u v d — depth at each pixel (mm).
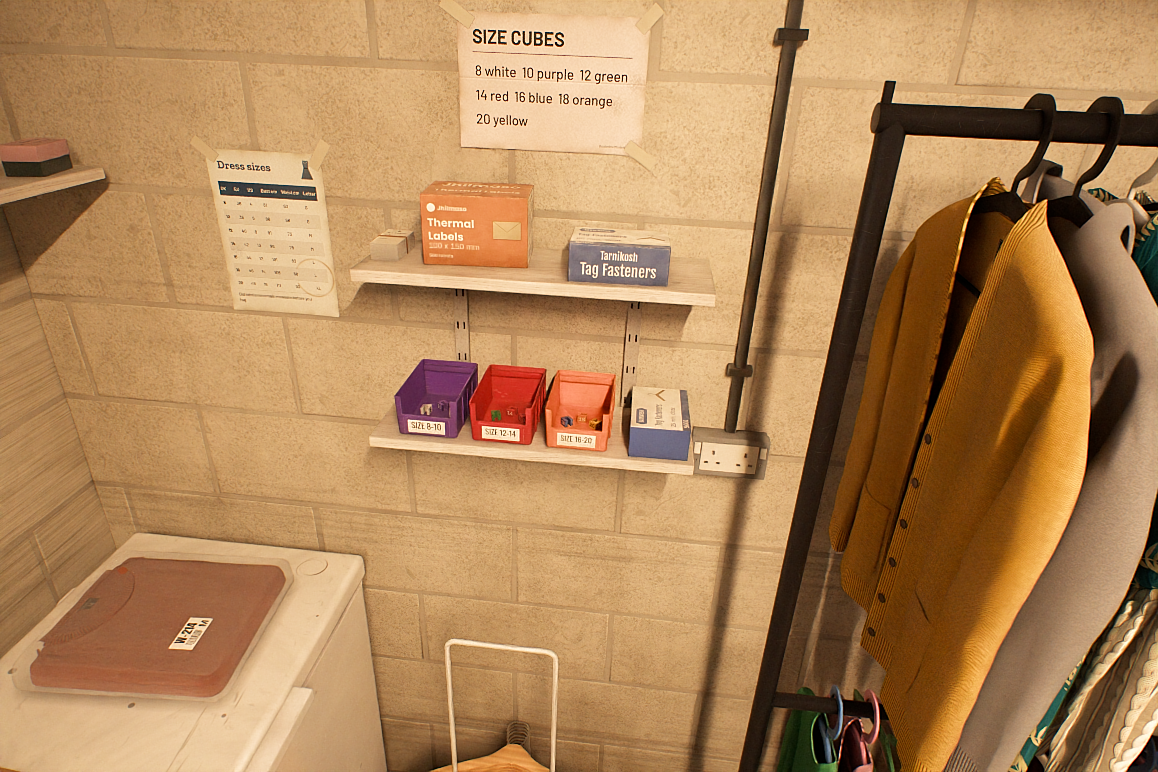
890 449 1065
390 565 1613
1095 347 690
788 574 1044
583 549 1529
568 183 1184
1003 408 734
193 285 1348
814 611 1535
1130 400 639
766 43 1059
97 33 1161
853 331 865
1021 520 685
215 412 1476
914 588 941
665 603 1572
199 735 1102
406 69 1133
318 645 1300
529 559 1558
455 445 1201
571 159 1166
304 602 1363
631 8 1058
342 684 1442
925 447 923
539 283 1054
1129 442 632
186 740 1094
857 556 1166
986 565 742
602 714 1756
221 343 1398
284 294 1332
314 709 1315
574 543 1524
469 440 1214
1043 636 737
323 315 1341
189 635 1199
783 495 1411
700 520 1460
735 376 1285
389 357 1370
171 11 1132
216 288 1345
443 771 1570
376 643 1732
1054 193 835
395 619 1688
